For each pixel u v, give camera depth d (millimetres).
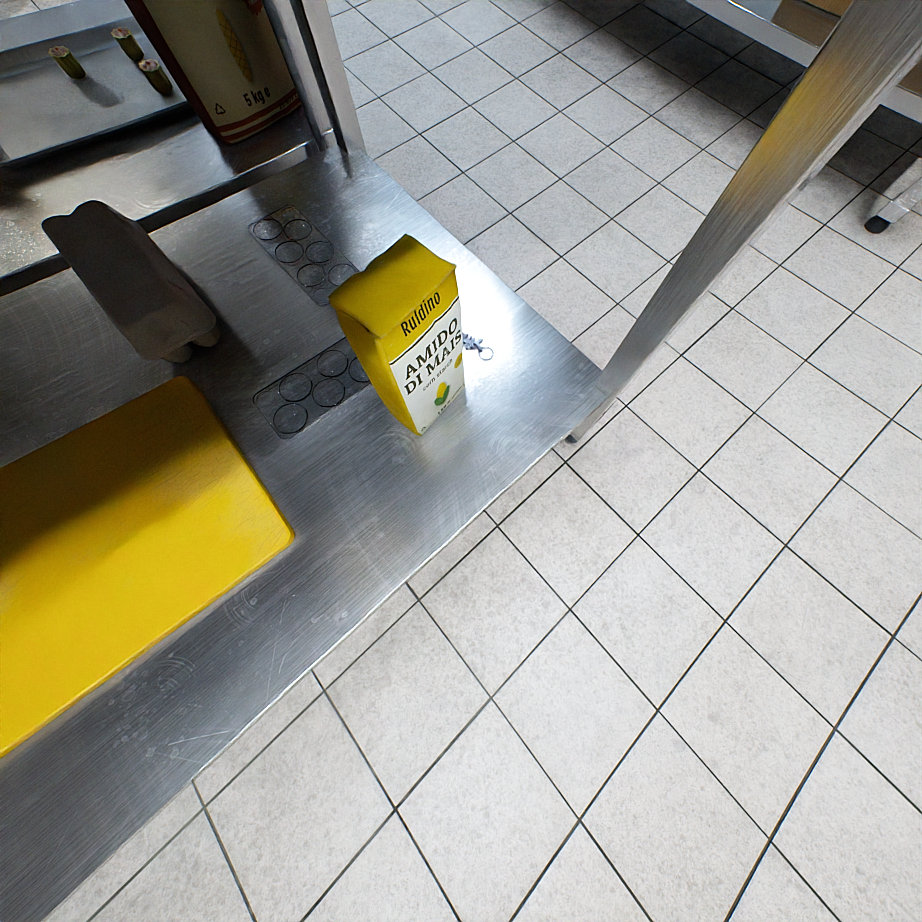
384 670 577
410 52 1130
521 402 501
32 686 365
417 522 440
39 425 468
